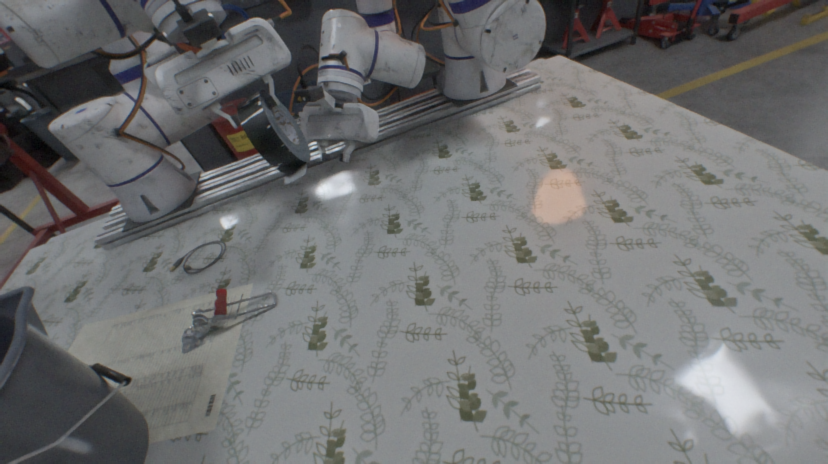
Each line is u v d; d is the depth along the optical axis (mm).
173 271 844
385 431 487
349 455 476
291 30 2430
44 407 387
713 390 435
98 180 3286
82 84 3454
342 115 749
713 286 529
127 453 488
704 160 718
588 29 2997
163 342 691
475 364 526
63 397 413
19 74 3206
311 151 1052
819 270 509
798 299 488
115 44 812
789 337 457
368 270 708
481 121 1023
